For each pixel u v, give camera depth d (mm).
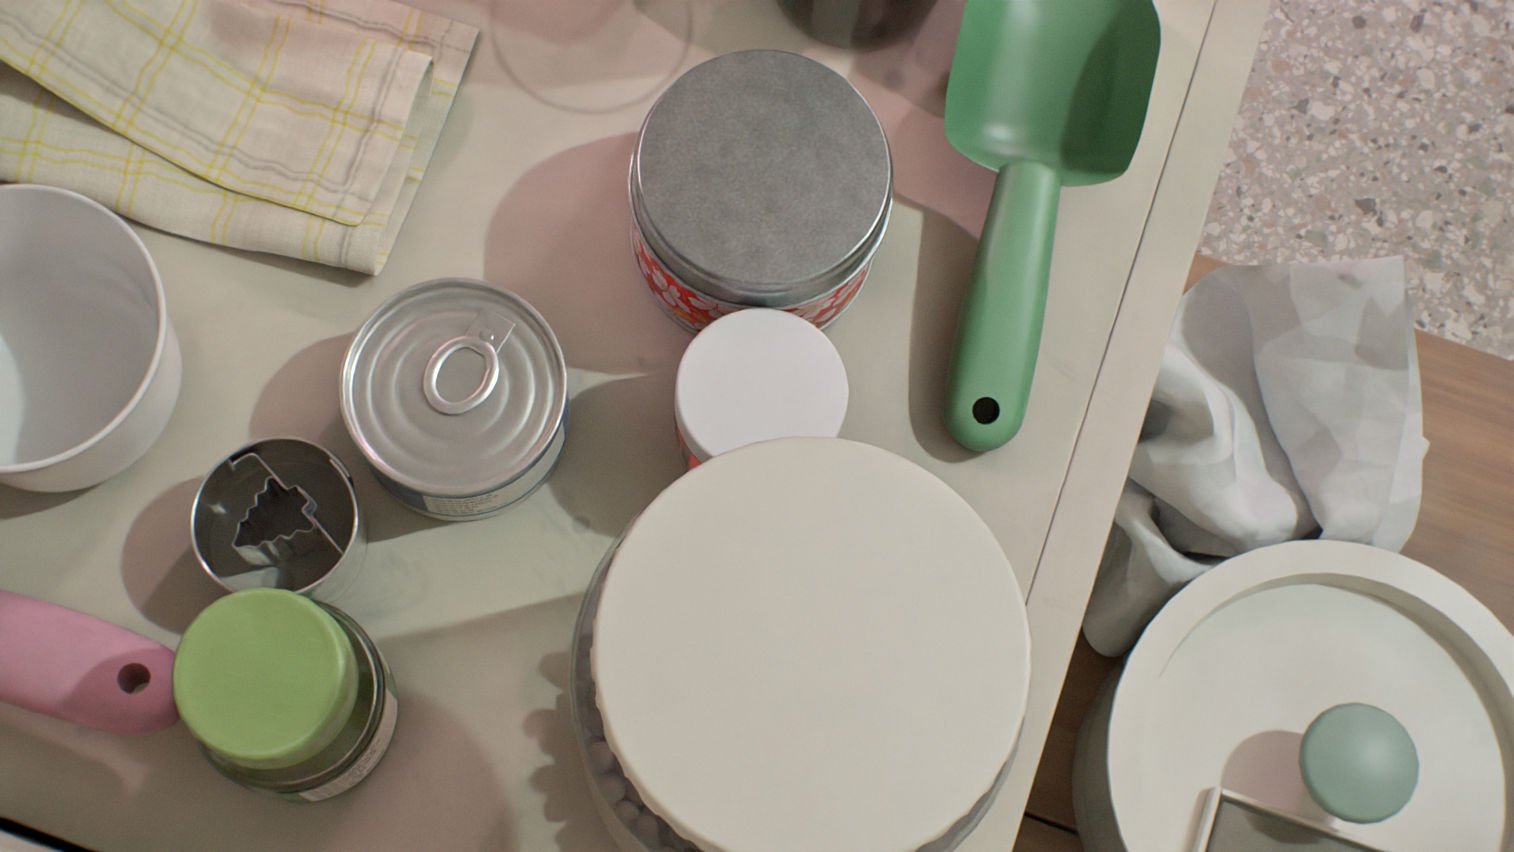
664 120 578
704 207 571
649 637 433
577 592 596
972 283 608
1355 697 859
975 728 431
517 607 594
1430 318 1472
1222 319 931
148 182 615
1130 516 894
